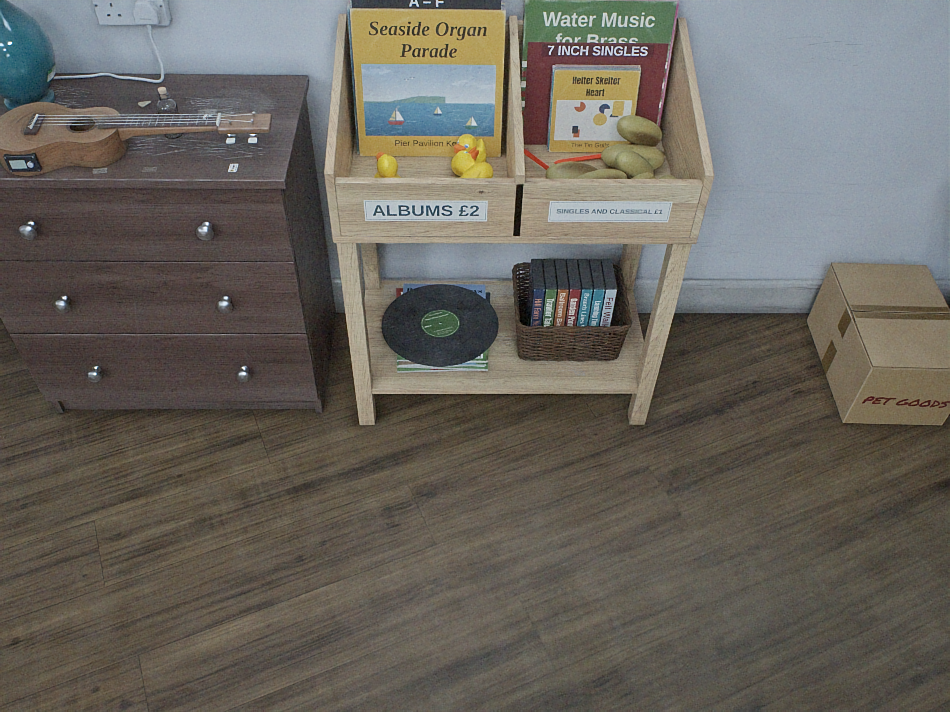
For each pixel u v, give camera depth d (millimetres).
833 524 2012
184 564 1908
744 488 2076
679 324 2457
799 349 2399
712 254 2348
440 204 1669
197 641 1788
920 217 2268
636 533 1985
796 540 1981
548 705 1712
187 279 1842
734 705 1719
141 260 1801
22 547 1929
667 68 1864
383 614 1837
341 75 1734
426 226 1709
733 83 1973
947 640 1822
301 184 1897
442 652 1782
